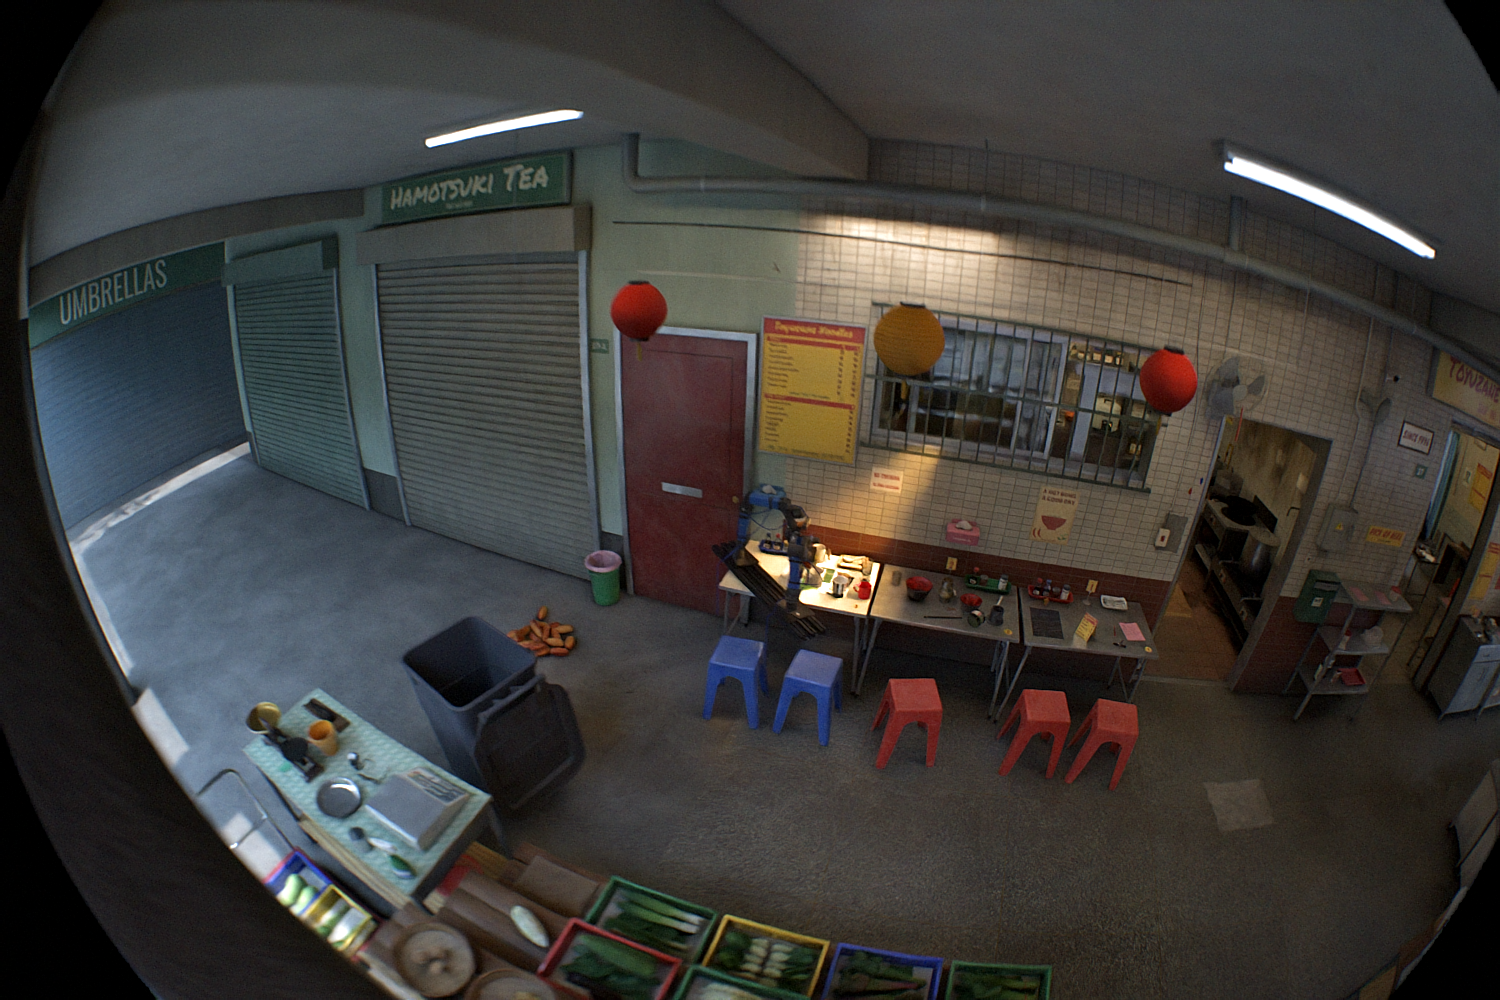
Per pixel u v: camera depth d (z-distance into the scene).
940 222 3.158
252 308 5.347
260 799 2.196
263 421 5.987
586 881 1.947
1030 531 3.634
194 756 2.219
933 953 2.059
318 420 5.463
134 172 1.052
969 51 1.272
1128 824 2.622
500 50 0.625
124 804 0.190
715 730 3.461
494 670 3.021
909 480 3.767
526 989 1.178
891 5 1.027
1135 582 3.524
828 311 3.540
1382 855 1.599
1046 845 2.592
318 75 0.517
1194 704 3.469
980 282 3.214
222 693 2.821
